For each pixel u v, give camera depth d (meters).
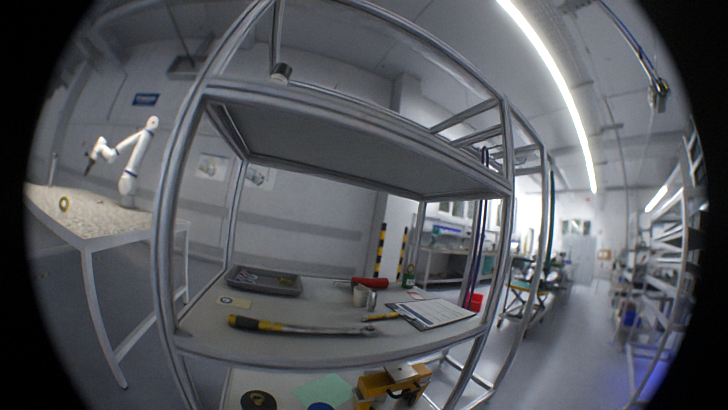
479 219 0.866
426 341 0.455
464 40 2.296
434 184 0.846
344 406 0.612
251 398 0.392
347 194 3.544
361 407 0.535
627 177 2.815
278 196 3.075
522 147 1.008
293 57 3.089
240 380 0.584
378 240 3.378
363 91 3.685
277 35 0.506
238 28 0.258
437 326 0.546
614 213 4.030
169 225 0.241
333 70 3.427
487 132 0.737
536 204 7.159
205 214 2.563
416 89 3.679
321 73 3.331
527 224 6.614
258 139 0.599
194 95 0.248
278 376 0.717
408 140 0.419
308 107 0.333
